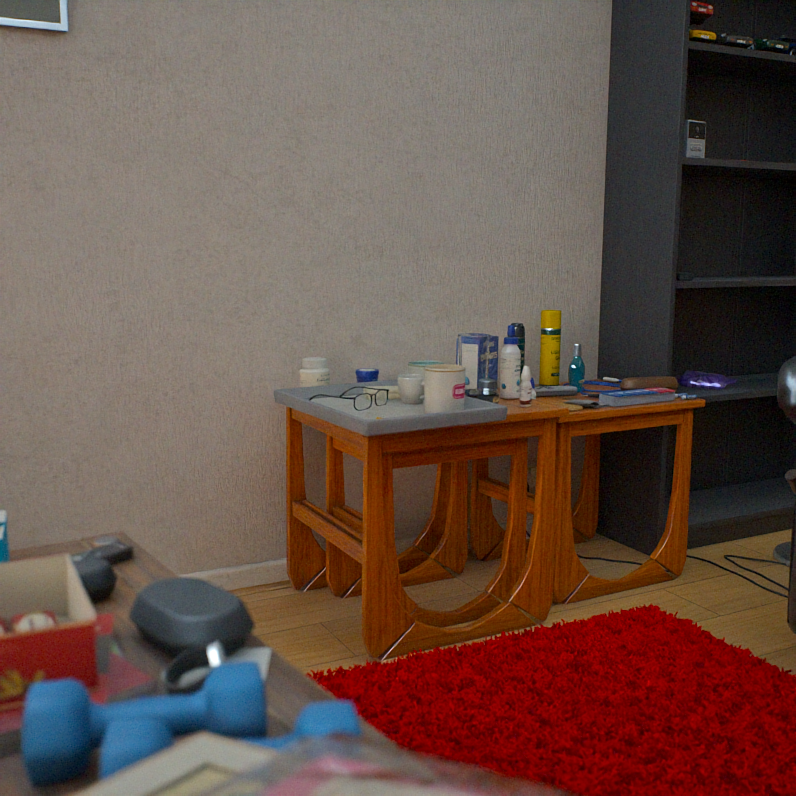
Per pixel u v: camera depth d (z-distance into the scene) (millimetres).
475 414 1819
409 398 2001
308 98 2186
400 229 2348
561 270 2598
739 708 1691
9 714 788
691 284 2472
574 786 1433
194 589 999
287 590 2305
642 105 2466
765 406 3038
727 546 2654
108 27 1961
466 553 2399
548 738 1562
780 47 2494
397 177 2323
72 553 1260
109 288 2041
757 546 2655
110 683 846
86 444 2068
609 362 2659
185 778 618
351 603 2224
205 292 2141
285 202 2198
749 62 2529
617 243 2592
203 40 2055
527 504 2276
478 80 2388
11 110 1899
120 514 2127
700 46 2366
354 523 2090
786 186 2933
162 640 933
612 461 2679
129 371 2088
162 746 662
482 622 2025
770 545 2664
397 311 2379
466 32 2352
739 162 2487
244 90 2114
